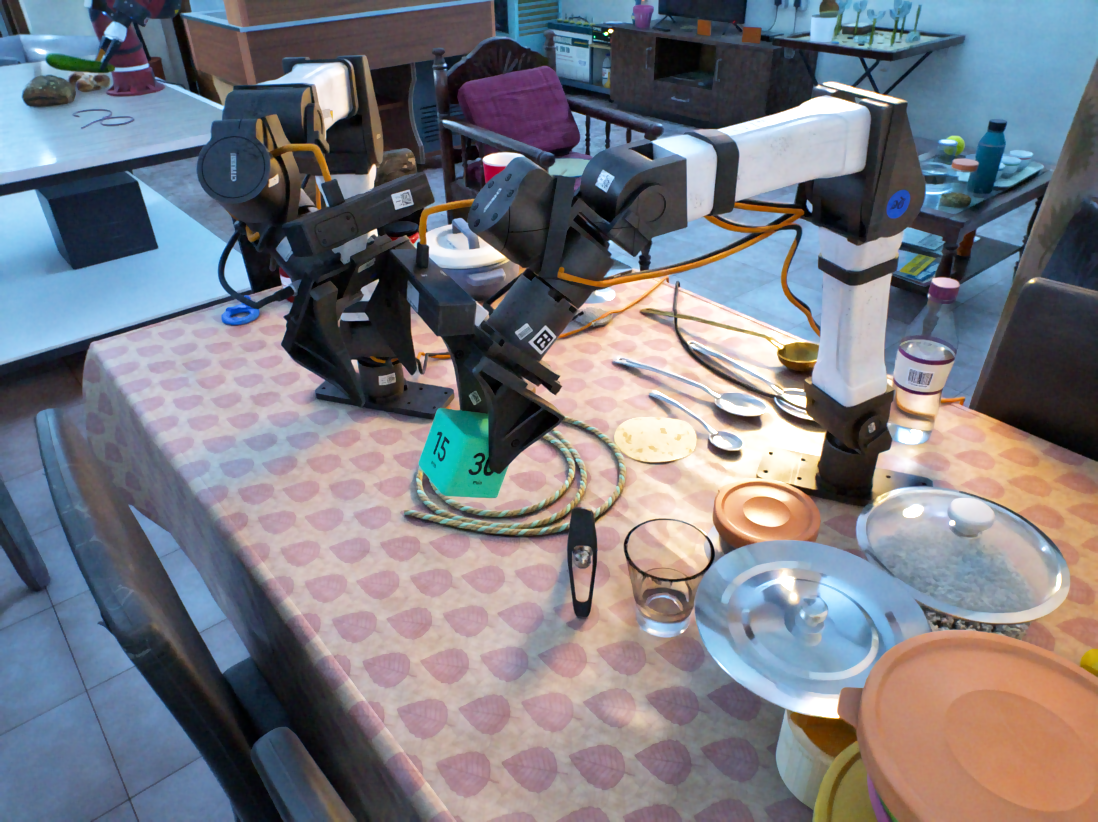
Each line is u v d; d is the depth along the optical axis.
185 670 0.620
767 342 1.275
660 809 0.638
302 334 0.677
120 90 2.990
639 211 0.618
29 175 2.217
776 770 0.663
